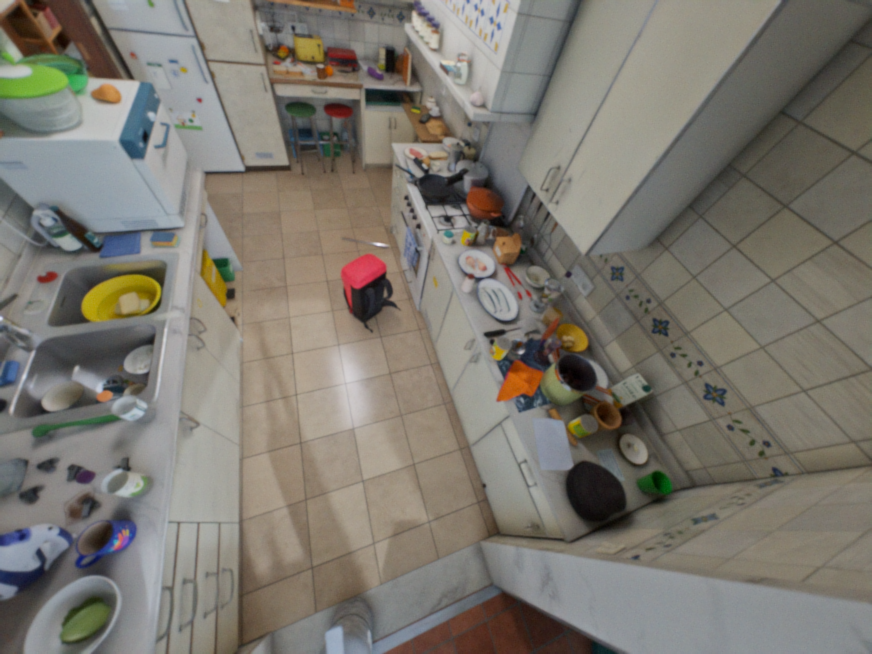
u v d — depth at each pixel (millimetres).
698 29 710
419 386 2288
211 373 1585
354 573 1639
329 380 2198
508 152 1947
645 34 817
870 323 757
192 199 1722
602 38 929
